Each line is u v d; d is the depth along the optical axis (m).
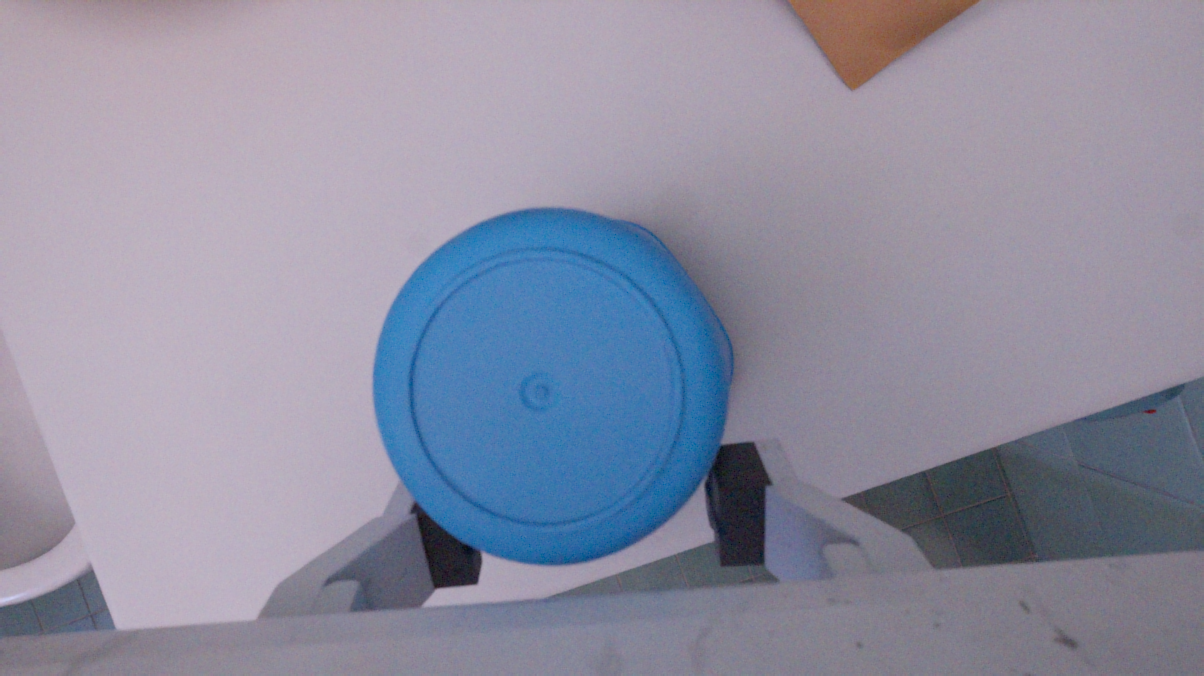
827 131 0.174
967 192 0.171
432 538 0.116
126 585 0.202
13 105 0.199
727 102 0.177
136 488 0.200
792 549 0.109
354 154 0.188
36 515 0.814
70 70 0.196
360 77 0.187
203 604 0.199
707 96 0.177
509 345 0.085
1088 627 0.069
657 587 1.044
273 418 0.194
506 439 0.085
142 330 0.197
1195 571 0.075
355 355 0.191
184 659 0.077
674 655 0.071
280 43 0.189
